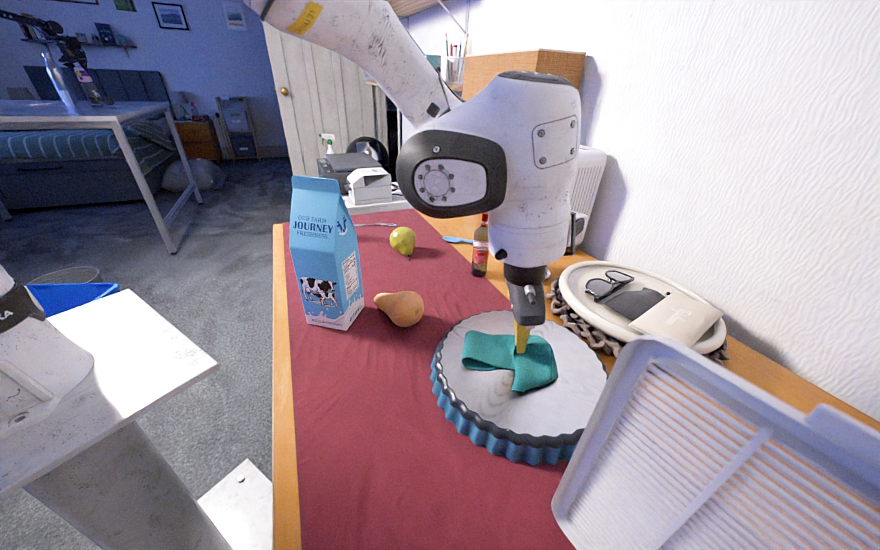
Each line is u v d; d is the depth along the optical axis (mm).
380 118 2887
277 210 3102
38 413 386
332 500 350
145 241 2446
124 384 437
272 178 4044
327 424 426
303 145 2713
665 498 230
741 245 601
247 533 908
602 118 814
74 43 2037
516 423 397
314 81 2521
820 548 161
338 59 2519
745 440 178
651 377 215
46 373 401
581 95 858
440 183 300
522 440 383
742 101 562
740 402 178
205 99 4424
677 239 703
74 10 3607
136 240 2454
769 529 179
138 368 461
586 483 293
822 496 154
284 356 527
